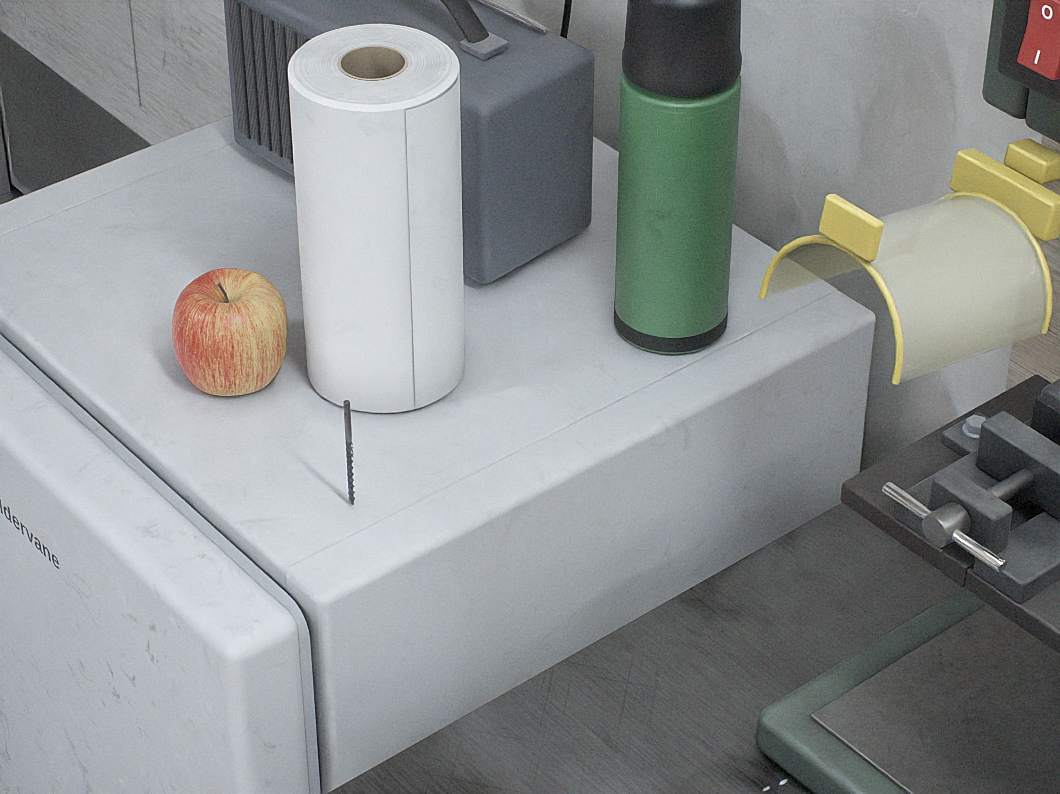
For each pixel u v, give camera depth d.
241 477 1.574
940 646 1.459
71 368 1.665
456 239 1.579
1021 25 1.134
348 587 1.494
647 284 1.646
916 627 1.476
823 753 1.395
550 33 1.715
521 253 1.733
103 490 1.570
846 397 1.741
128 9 2.657
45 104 2.924
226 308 1.604
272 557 1.516
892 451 1.840
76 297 1.730
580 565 1.633
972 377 1.737
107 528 1.544
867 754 1.390
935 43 1.638
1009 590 1.265
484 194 1.679
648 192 1.604
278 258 1.768
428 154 1.517
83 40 2.772
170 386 1.649
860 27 1.689
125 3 2.655
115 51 2.719
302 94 1.502
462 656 1.597
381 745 1.587
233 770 1.522
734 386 1.652
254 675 1.475
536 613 1.627
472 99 1.646
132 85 2.718
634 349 1.682
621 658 1.501
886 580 1.558
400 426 1.615
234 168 1.862
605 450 1.597
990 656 1.452
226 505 1.552
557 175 1.724
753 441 1.693
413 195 1.527
